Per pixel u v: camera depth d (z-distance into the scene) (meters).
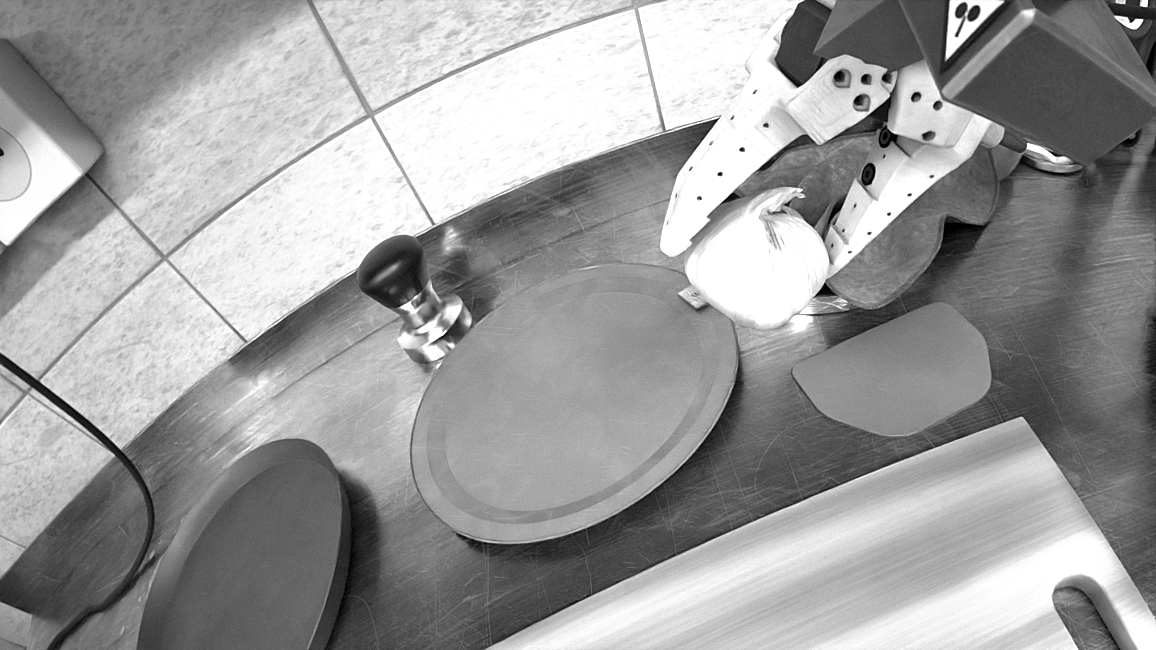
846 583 0.288
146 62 0.117
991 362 0.354
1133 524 0.321
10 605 0.273
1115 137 0.090
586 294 0.368
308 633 0.294
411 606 0.303
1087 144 0.092
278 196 0.248
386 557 0.313
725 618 0.283
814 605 0.285
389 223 0.323
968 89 0.076
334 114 0.227
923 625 0.282
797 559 0.292
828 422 0.338
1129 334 0.367
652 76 0.326
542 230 0.384
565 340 0.356
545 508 0.315
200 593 0.303
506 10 0.231
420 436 0.326
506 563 0.311
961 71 0.073
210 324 0.285
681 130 0.360
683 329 0.356
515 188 0.341
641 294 0.367
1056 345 0.361
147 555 0.318
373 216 0.310
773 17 0.314
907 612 0.284
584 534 0.316
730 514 0.320
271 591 0.303
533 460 0.326
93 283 0.187
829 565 0.291
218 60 0.147
